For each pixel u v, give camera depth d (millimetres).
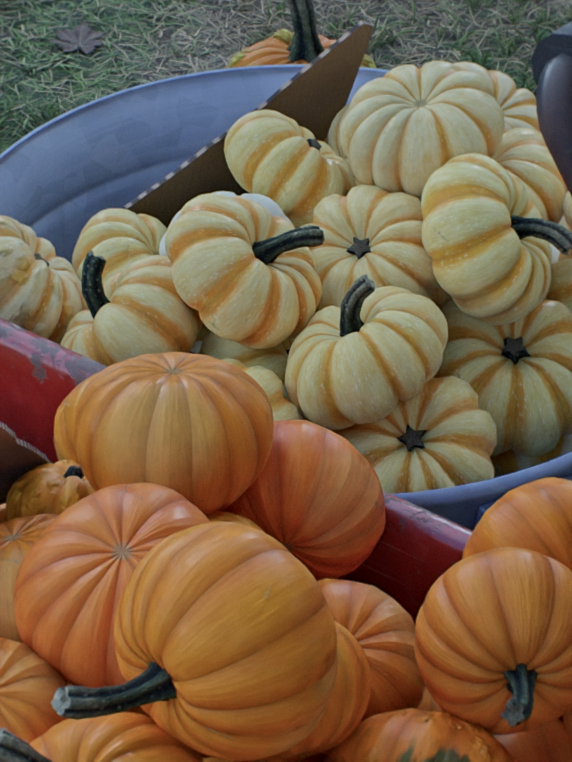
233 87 1628
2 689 854
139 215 1416
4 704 849
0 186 1502
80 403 1001
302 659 779
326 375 1211
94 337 1252
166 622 781
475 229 1256
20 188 1530
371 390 1201
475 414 1251
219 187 1494
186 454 962
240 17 2291
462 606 901
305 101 1486
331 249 1327
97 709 777
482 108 1346
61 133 1558
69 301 1320
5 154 1508
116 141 1600
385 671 961
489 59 2210
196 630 774
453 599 906
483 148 1340
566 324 1354
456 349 1338
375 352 1208
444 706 921
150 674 795
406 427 1249
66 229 1596
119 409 973
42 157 1544
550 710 911
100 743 800
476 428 1246
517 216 1293
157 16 2285
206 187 1481
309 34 1730
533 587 899
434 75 1367
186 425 965
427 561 1084
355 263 1321
